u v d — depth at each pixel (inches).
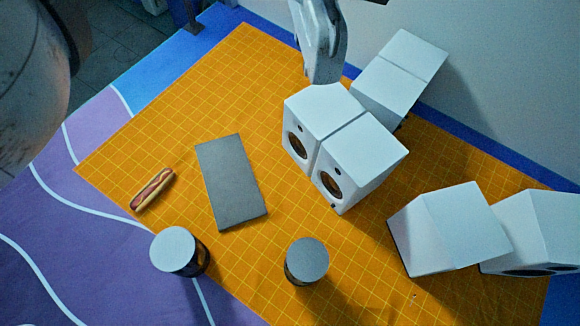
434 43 33.89
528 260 25.22
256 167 35.11
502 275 31.09
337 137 27.31
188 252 23.52
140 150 35.13
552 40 27.28
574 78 28.54
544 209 25.26
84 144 35.05
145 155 34.88
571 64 27.83
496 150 38.35
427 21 32.49
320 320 28.44
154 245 23.59
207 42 43.51
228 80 40.60
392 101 29.58
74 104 76.99
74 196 32.25
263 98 39.63
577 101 29.90
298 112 28.27
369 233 32.47
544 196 25.81
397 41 33.43
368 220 33.11
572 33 26.07
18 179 32.69
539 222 24.71
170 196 32.89
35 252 29.53
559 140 34.00
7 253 29.33
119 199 32.38
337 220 32.89
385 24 35.60
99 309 27.71
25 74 3.94
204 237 31.17
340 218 33.01
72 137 35.35
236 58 42.45
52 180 32.88
